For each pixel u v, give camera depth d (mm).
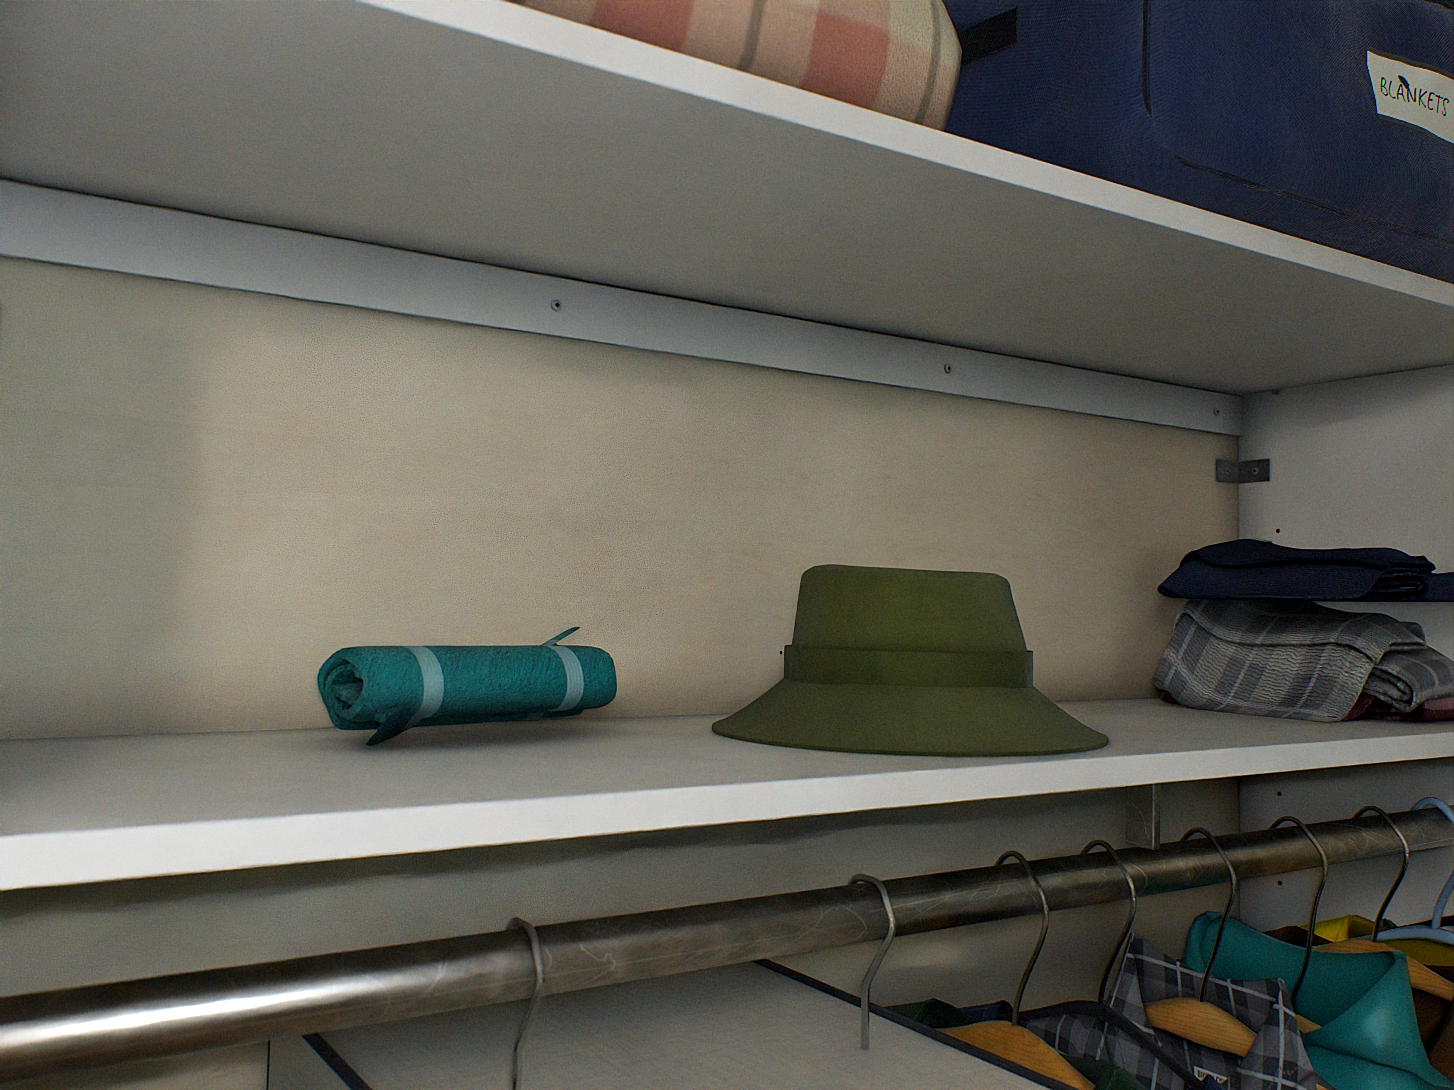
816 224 838
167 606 822
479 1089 669
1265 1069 853
